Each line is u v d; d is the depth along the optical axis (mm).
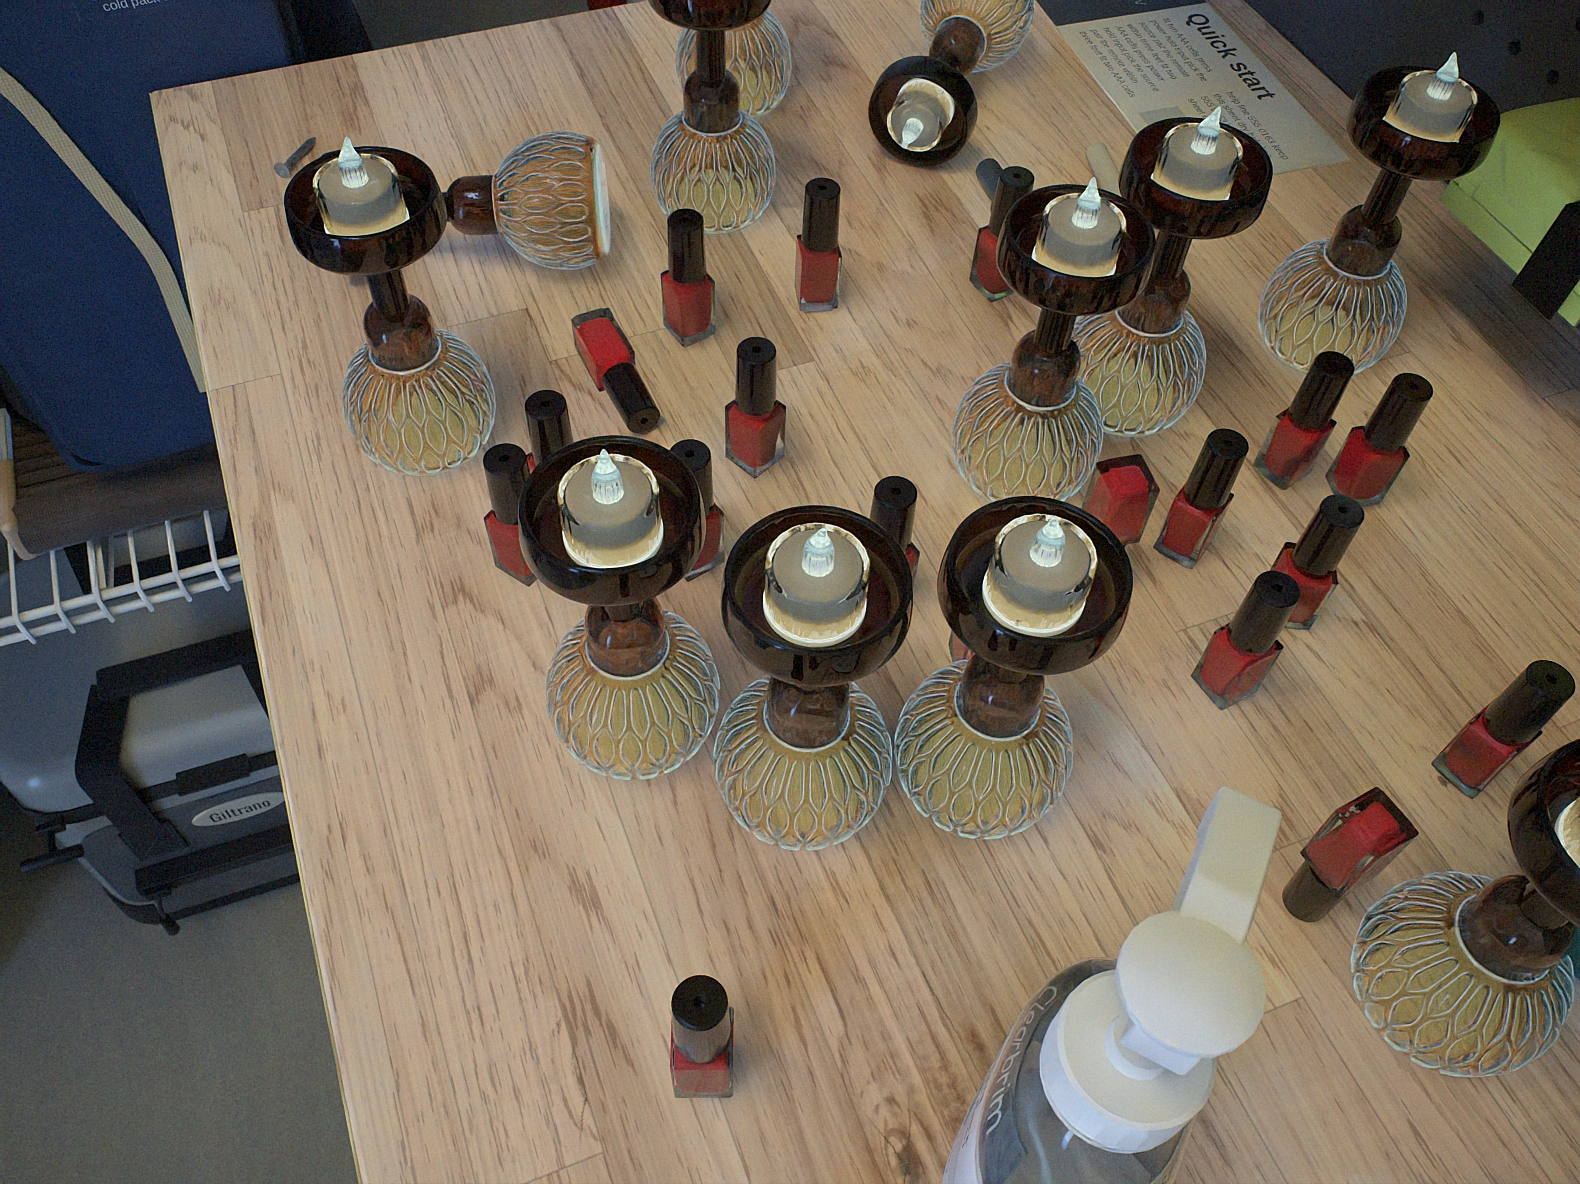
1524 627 492
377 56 690
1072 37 718
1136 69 701
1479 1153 380
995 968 409
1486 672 479
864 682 469
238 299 578
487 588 489
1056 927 417
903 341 574
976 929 416
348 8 780
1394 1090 390
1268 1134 382
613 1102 382
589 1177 370
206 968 1308
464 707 459
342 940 408
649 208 623
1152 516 519
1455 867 433
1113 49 712
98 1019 1275
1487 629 491
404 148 645
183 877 1230
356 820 432
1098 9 735
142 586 881
